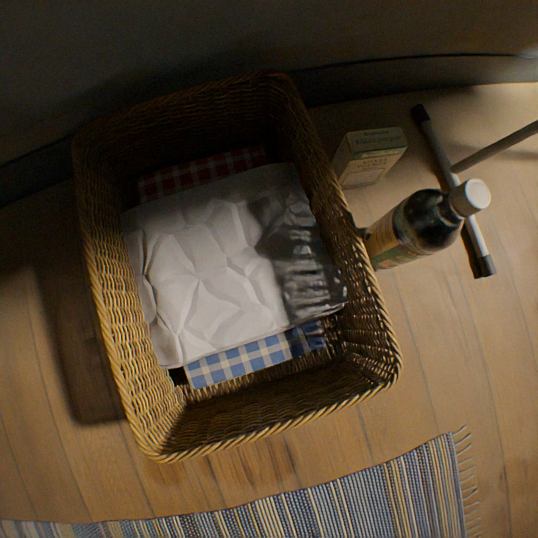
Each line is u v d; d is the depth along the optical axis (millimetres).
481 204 248
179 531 407
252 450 445
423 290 501
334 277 419
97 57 310
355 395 311
